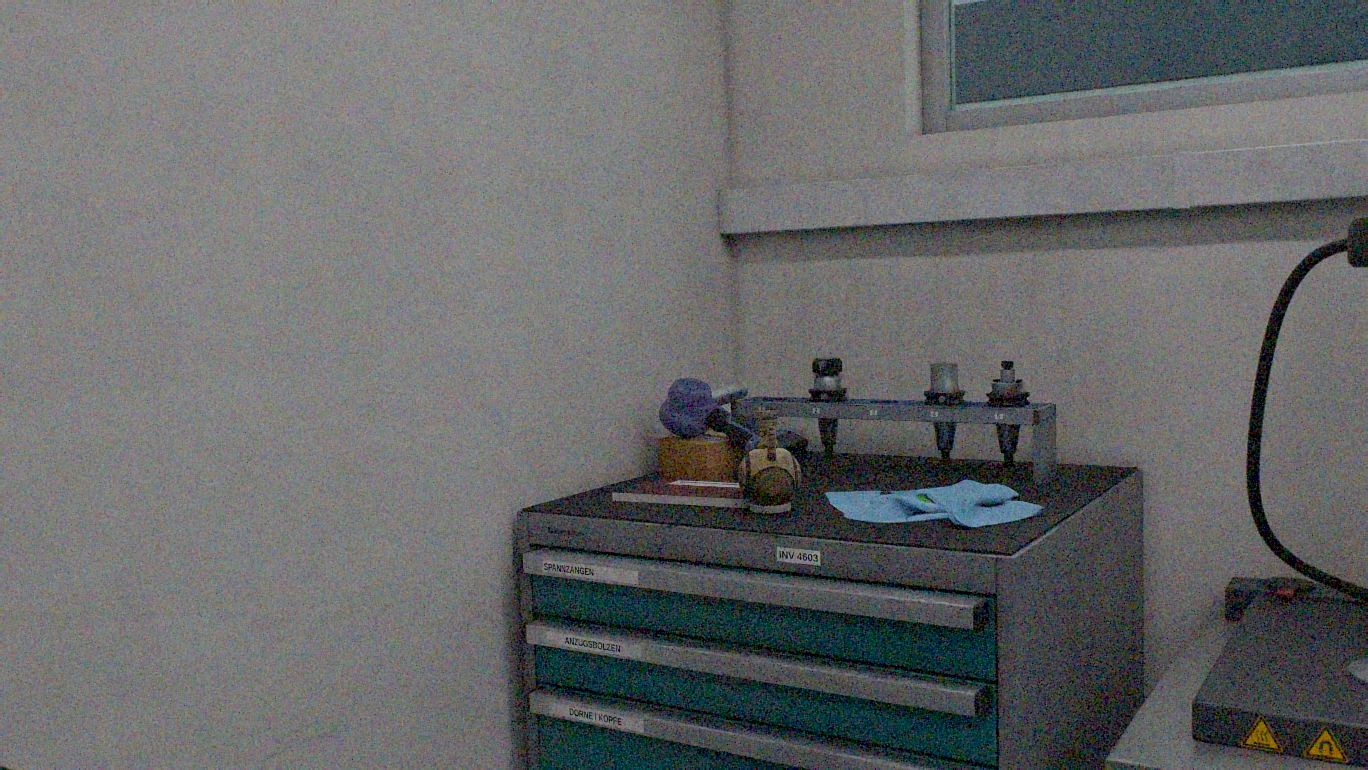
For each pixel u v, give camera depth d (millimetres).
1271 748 1288
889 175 2115
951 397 1882
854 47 2129
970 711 1375
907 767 1424
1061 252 1969
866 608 1433
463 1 1668
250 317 1381
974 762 1425
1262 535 1644
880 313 2146
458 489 1673
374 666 1547
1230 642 1524
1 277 1144
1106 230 1929
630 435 2021
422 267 1609
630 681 1670
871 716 1479
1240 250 1829
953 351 2080
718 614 1584
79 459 1211
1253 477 1597
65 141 1194
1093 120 1925
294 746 1442
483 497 1717
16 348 1157
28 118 1163
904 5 2078
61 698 1199
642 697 1661
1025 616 1404
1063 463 1997
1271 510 1836
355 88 1507
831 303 2194
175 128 1297
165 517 1293
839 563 1485
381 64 1543
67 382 1200
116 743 1249
